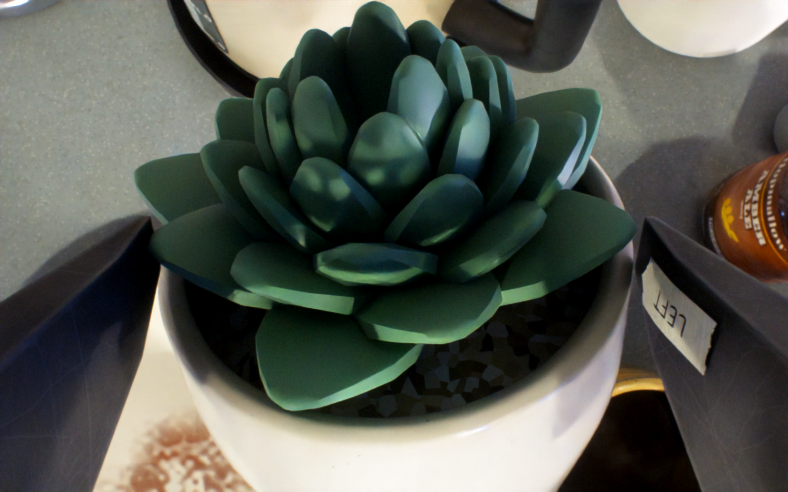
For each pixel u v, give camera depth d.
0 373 0.086
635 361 0.417
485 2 0.367
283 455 0.117
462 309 0.107
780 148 0.408
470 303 0.109
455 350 0.135
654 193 0.423
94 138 0.437
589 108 0.142
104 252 0.112
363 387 0.107
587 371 0.118
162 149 0.435
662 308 0.115
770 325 0.093
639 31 0.427
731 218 0.370
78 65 0.440
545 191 0.126
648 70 0.428
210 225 0.127
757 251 0.353
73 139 0.437
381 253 0.105
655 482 0.405
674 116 0.425
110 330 0.110
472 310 0.107
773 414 0.090
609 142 0.426
